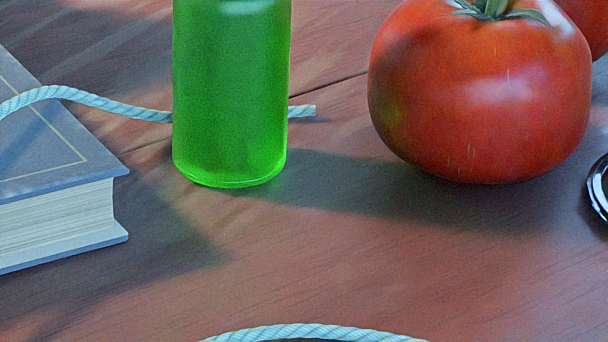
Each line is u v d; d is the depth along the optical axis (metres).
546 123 0.490
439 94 0.486
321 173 0.517
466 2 0.506
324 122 0.546
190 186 0.507
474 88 0.483
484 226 0.494
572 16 0.552
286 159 0.524
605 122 0.554
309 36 0.602
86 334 0.439
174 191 0.504
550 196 0.511
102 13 0.612
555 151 0.499
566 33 0.498
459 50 0.485
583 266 0.478
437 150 0.494
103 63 0.576
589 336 0.448
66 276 0.462
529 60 0.485
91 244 0.473
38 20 0.604
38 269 0.465
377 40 0.509
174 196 0.502
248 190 0.507
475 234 0.490
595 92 0.573
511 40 0.487
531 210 0.503
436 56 0.487
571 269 0.476
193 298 0.456
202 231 0.486
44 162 0.467
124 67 0.574
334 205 0.501
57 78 0.565
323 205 0.501
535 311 0.457
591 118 0.556
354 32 0.606
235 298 0.457
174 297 0.456
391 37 0.502
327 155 0.527
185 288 0.460
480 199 0.508
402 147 0.503
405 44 0.495
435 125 0.490
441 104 0.487
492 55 0.484
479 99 0.483
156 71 0.573
